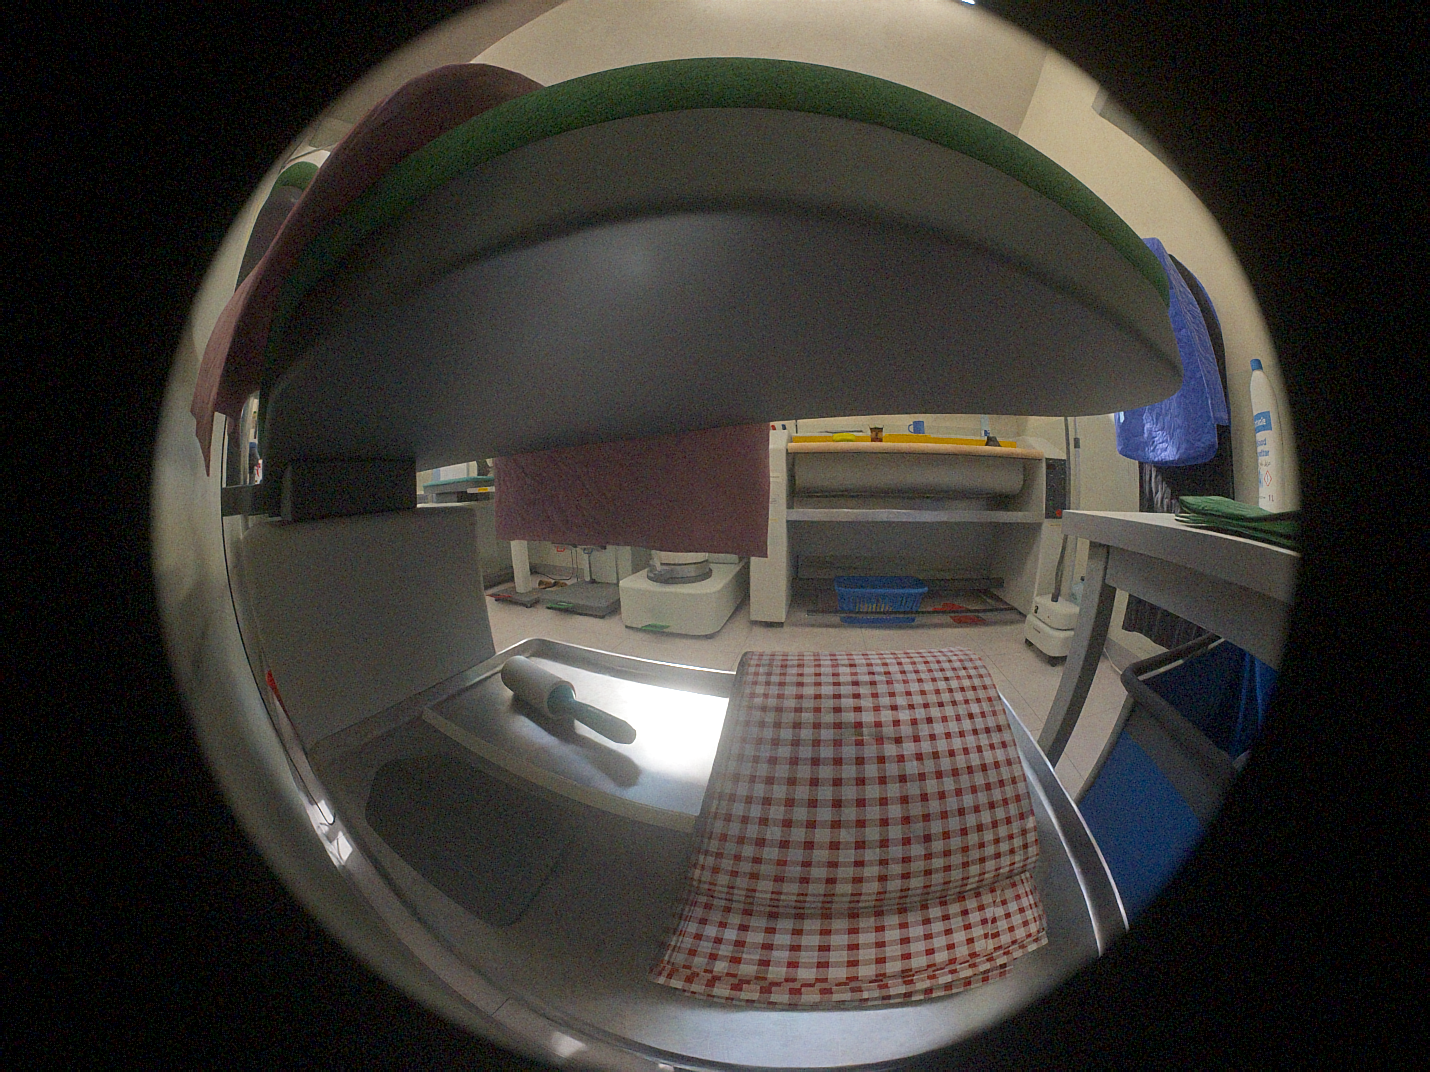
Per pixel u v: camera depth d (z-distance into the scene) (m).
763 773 0.174
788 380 0.192
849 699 0.213
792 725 0.203
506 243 0.057
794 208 0.056
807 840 0.131
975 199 0.051
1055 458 1.340
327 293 0.053
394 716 0.250
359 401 0.121
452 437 0.281
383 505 0.340
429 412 0.182
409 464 0.381
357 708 0.213
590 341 0.125
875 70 0.561
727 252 0.074
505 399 0.190
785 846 0.130
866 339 0.127
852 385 0.196
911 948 0.056
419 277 0.056
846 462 1.849
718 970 0.063
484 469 2.928
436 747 0.242
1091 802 0.170
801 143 0.051
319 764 0.117
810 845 0.128
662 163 0.052
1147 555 0.144
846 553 2.299
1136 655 0.683
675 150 0.052
